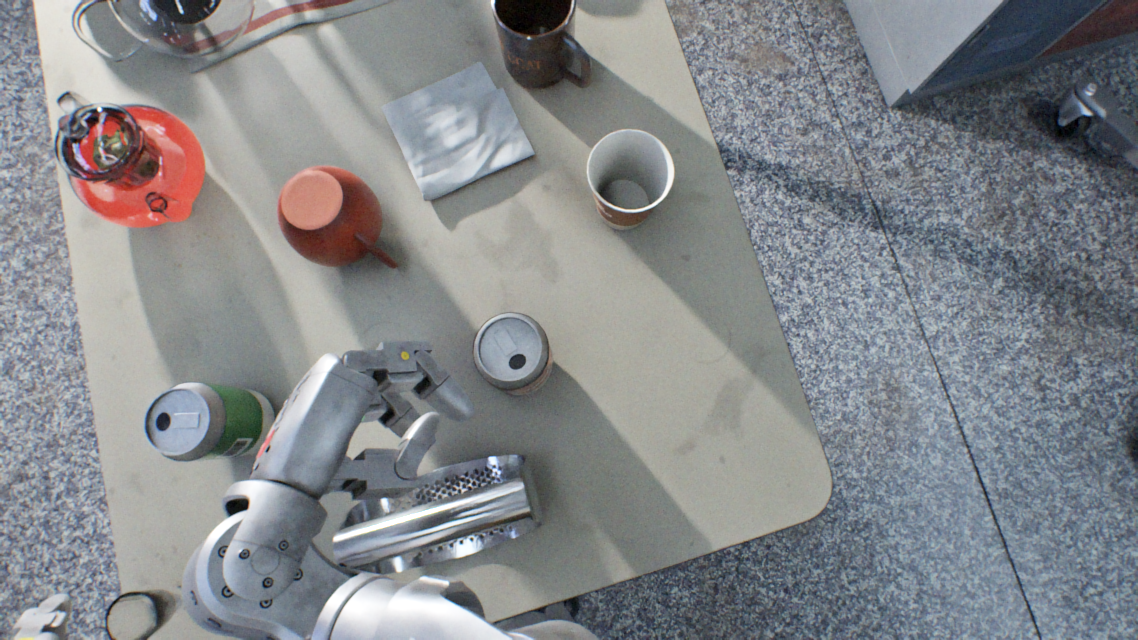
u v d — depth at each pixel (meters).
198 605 0.301
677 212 0.661
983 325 1.399
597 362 0.633
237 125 0.674
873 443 1.350
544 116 0.679
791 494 0.611
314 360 0.630
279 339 0.633
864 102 1.493
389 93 0.683
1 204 1.427
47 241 1.412
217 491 0.606
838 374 1.376
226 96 0.680
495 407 0.624
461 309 0.641
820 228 1.435
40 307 1.385
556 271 0.649
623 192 0.662
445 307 0.641
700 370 0.632
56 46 0.689
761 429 0.622
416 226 0.656
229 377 0.626
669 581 1.296
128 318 0.636
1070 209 1.450
